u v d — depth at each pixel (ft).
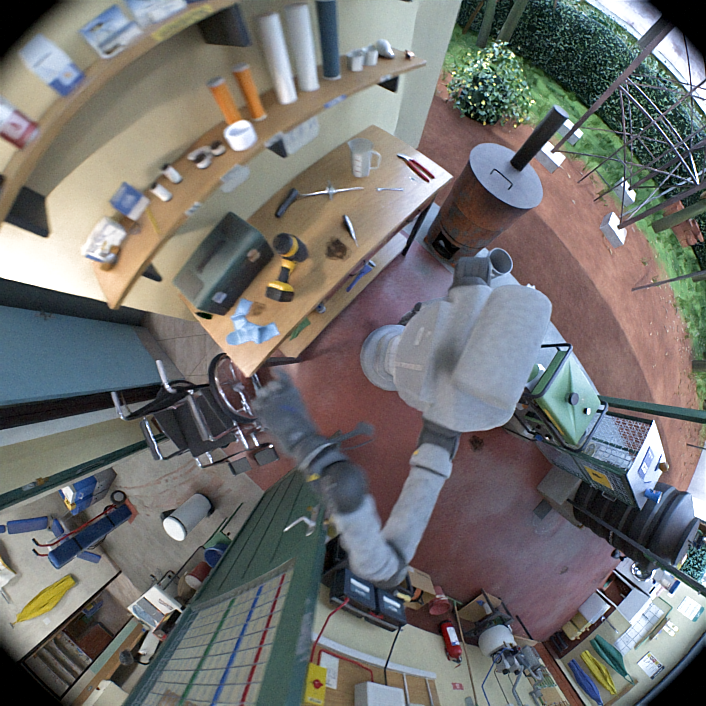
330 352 5.659
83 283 1.408
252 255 2.331
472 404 1.395
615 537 2.630
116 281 1.353
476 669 2.816
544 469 5.469
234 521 5.466
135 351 4.555
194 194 1.376
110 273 1.358
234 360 2.707
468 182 3.159
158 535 5.418
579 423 3.183
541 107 6.100
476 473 5.496
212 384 3.718
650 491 2.137
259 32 0.715
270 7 0.657
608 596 4.544
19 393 1.404
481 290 1.462
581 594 5.074
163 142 1.190
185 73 0.823
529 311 0.844
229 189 2.182
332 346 5.665
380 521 5.458
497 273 4.936
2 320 1.446
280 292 2.327
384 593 3.774
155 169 1.326
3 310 1.505
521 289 0.887
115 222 1.281
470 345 1.029
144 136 1.019
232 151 1.392
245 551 2.744
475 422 1.434
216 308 2.450
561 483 4.767
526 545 5.343
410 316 3.822
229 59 0.936
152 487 5.506
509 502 5.438
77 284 1.350
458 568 5.345
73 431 2.156
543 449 5.172
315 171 2.815
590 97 5.616
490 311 0.989
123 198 1.146
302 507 2.963
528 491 5.444
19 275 0.753
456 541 5.400
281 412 0.974
